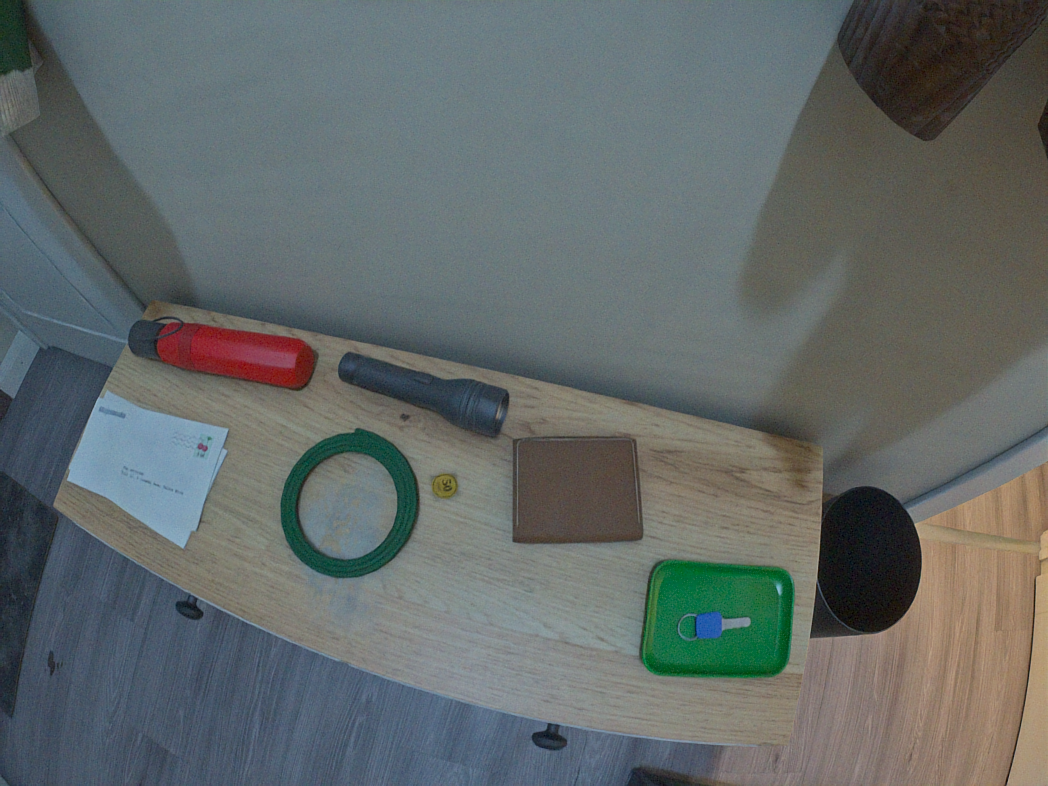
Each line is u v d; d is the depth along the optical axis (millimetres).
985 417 337
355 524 424
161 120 294
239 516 427
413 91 252
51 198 403
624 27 189
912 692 679
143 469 443
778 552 401
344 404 477
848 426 435
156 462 446
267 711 734
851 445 466
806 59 169
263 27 219
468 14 201
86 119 294
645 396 499
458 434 461
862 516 518
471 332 478
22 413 1016
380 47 227
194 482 437
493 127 265
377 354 501
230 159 328
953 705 640
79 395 1036
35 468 942
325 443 446
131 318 655
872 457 475
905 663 712
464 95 248
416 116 268
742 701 343
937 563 799
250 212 385
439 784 684
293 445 458
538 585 399
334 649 375
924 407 364
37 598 790
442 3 197
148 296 595
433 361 495
